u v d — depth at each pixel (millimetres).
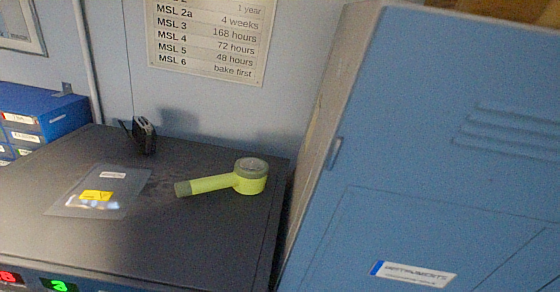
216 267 450
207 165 705
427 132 299
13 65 804
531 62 250
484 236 377
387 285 463
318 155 402
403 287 461
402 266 430
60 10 703
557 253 380
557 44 240
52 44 755
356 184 349
